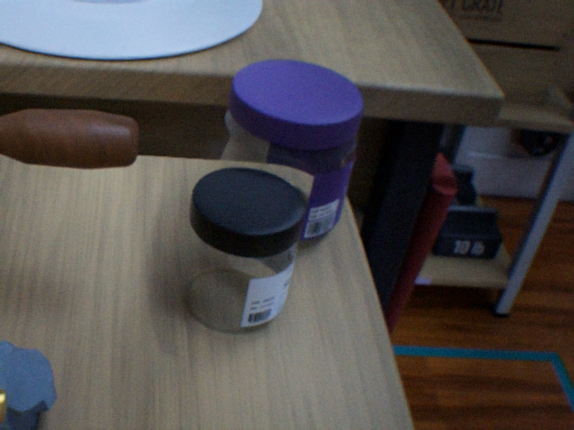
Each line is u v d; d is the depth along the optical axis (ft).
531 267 5.684
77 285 1.567
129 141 1.233
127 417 1.322
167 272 1.600
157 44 1.960
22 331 1.470
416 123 2.009
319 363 1.417
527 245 4.883
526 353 5.010
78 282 1.573
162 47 1.952
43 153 1.244
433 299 5.411
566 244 5.901
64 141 1.232
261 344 1.452
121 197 1.788
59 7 2.062
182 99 1.953
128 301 1.535
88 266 1.610
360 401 1.350
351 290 1.566
